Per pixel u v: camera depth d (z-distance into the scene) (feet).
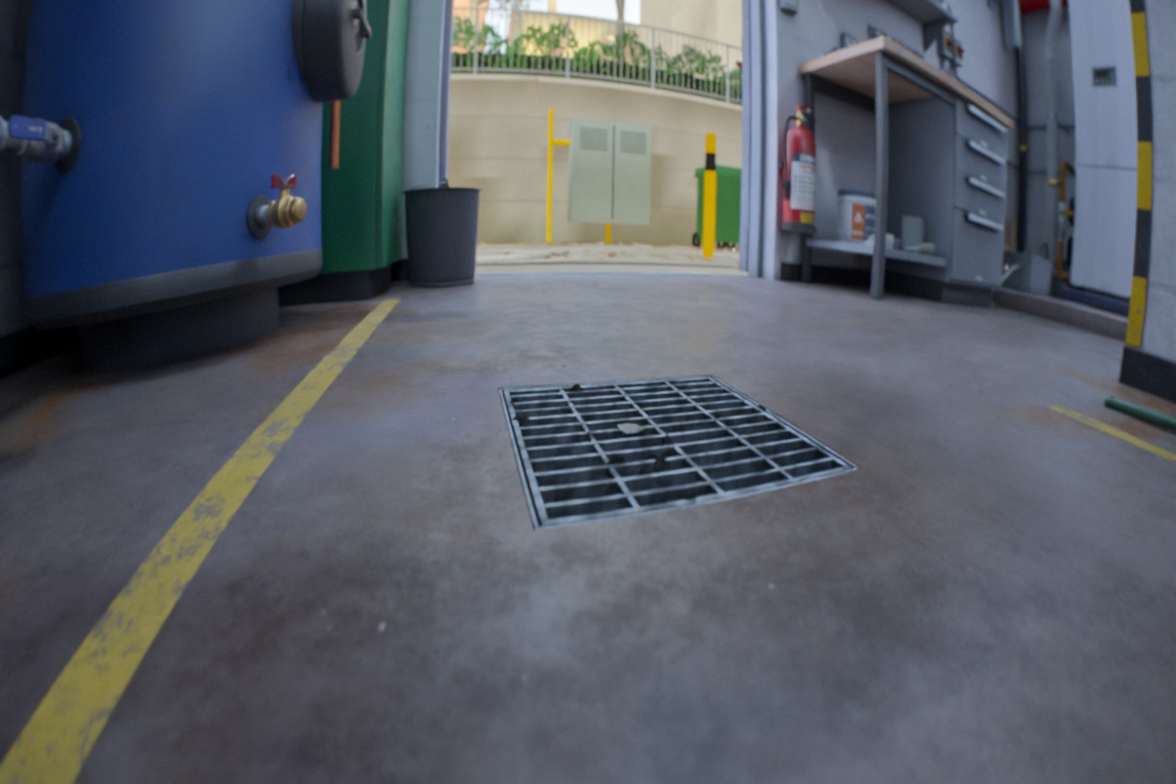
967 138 6.145
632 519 1.076
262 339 2.678
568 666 0.675
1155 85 1.719
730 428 1.612
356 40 2.789
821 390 2.009
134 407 1.427
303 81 2.496
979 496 1.085
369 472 1.198
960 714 0.505
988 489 1.115
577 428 1.619
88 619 0.493
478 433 1.497
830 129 7.396
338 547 0.883
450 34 5.771
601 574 0.889
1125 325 5.064
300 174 2.613
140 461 1.040
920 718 0.520
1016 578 0.745
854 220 6.764
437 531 0.985
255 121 2.123
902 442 1.464
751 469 1.380
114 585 0.590
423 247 5.067
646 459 1.445
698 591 0.842
